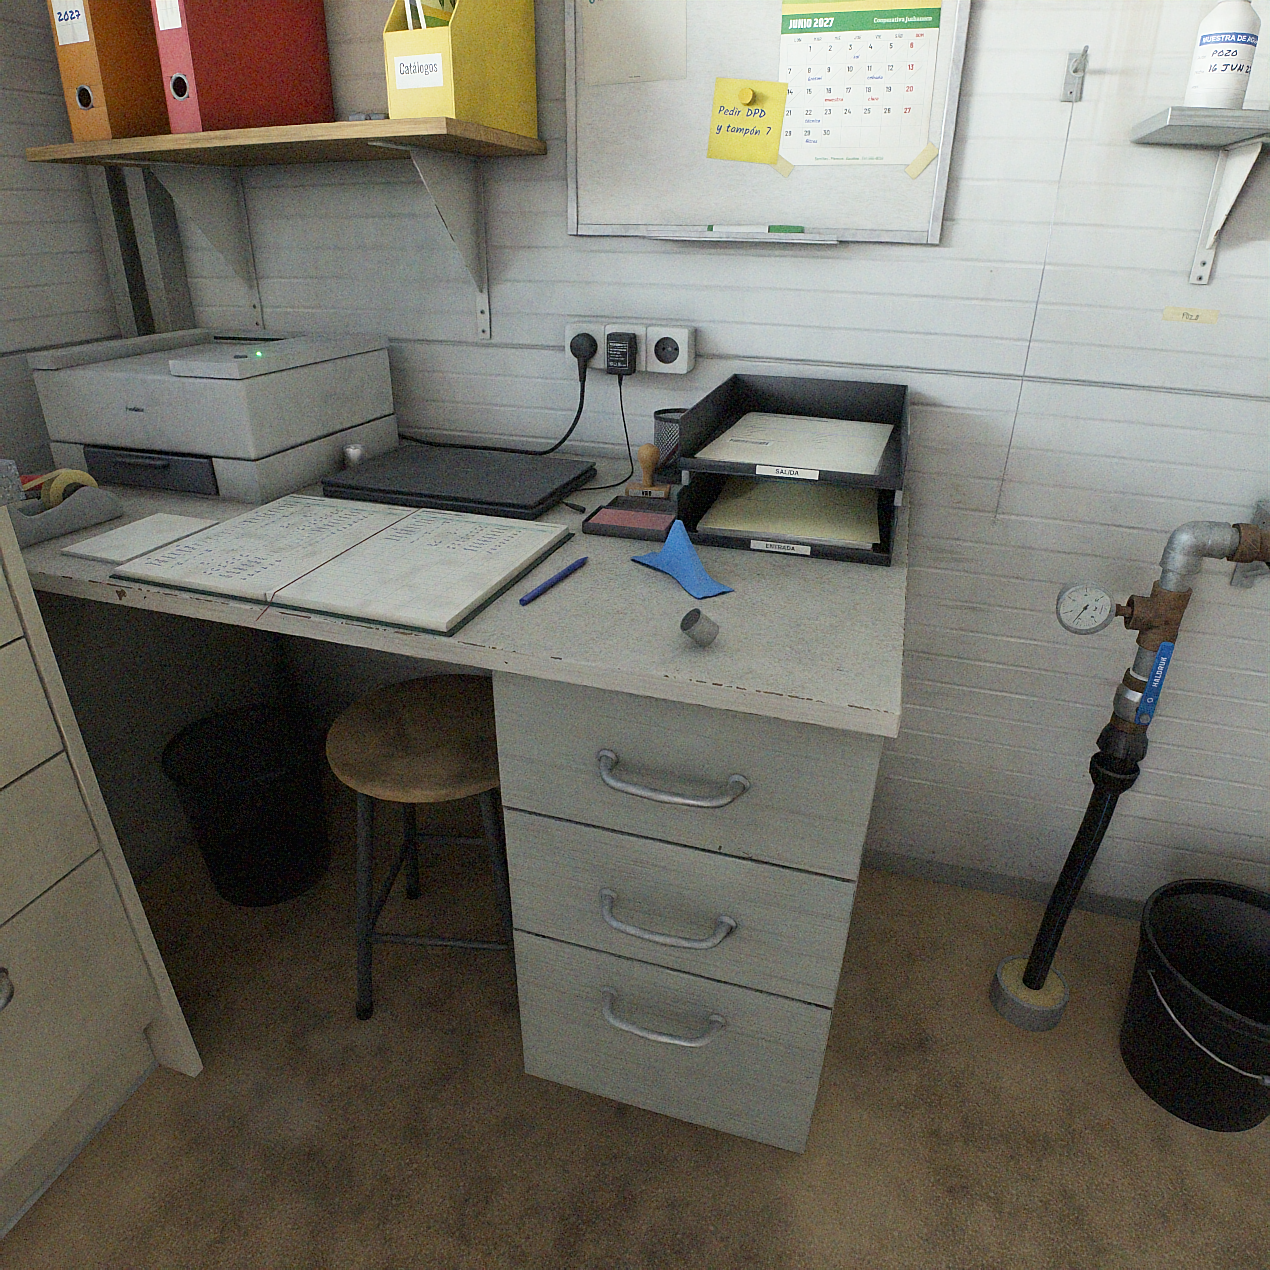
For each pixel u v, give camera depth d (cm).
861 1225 97.9
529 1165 104.4
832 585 88.3
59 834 88.7
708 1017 90.2
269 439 110.6
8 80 120.7
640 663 71.8
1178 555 89.6
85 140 108.3
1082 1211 98.7
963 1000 128.6
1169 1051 106.7
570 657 72.6
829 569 92.5
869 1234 96.9
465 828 165.2
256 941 137.3
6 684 80.5
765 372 123.6
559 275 126.5
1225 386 105.9
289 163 129.9
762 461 95.9
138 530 99.9
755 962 84.5
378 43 119.3
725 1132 98.4
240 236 138.0
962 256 109.1
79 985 93.4
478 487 110.9
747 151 110.5
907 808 148.4
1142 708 95.7
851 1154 106.1
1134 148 98.1
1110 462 114.3
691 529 103.1
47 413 117.3
